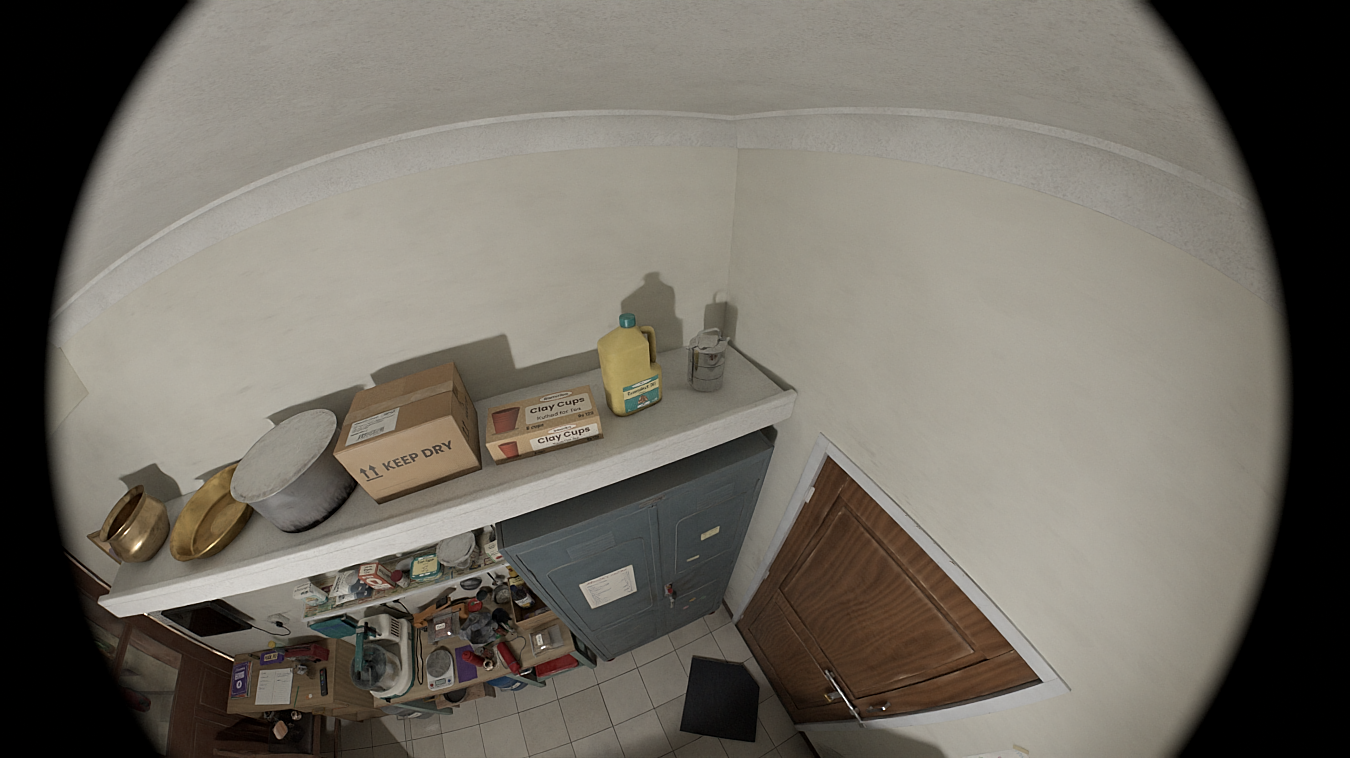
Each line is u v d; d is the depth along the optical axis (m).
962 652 0.625
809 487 1.092
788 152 0.753
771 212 0.889
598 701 1.851
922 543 0.698
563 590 1.093
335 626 1.260
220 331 0.536
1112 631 0.290
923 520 0.694
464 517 0.717
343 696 1.207
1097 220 0.266
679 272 1.097
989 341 0.479
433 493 0.751
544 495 0.790
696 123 0.780
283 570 0.547
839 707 1.205
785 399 0.997
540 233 0.841
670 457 0.916
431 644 1.448
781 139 0.733
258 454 0.599
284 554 0.538
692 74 0.375
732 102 0.578
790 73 0.336
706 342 0.998
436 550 1.225
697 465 1.045
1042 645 0.419
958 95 0.268
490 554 1.254
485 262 0.821
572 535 0.911
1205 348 0.167
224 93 0.095
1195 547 0.179
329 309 0.683
